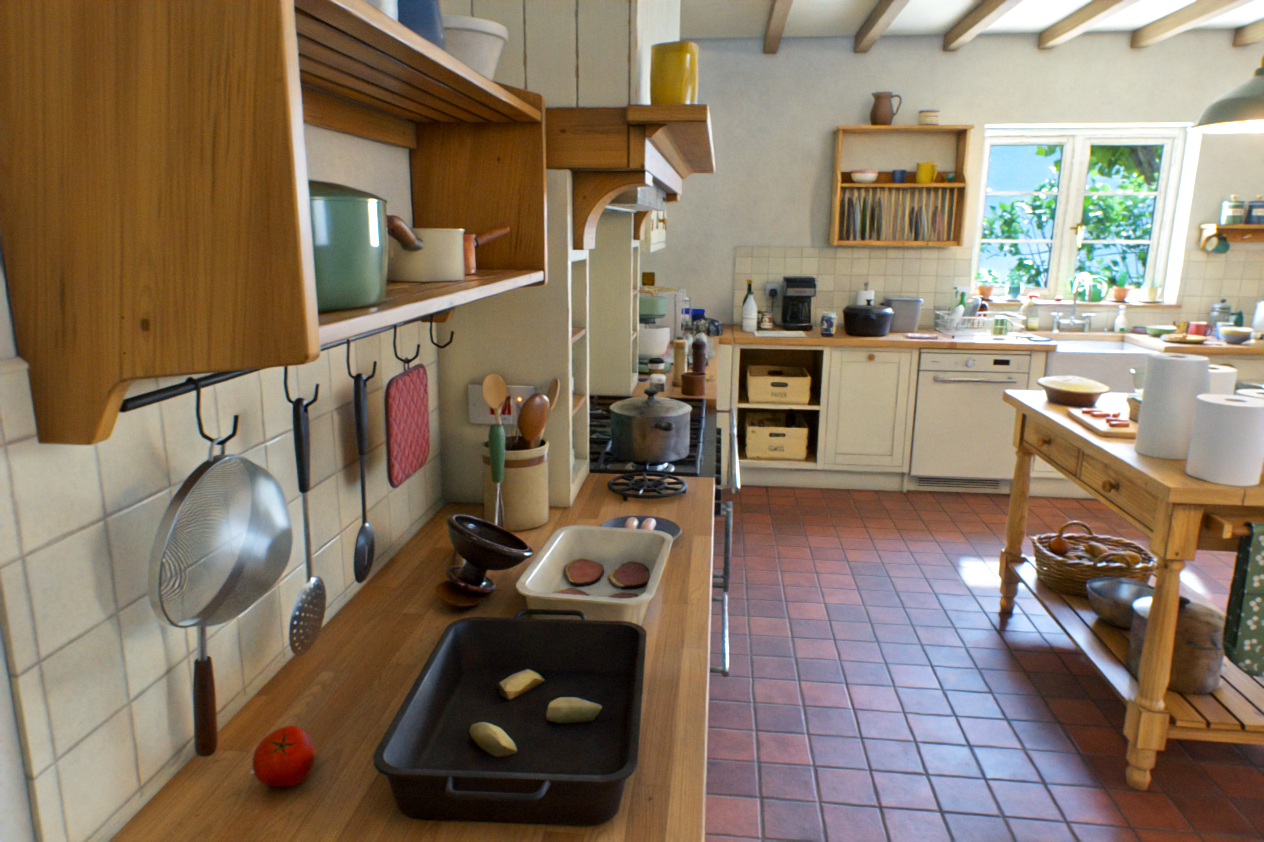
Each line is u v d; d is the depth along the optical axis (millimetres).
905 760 2522
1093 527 4500
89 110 706
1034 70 4994
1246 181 5011
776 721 2711
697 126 1737
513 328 1838
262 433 1158
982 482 5047
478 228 1704
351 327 825
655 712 1116
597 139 1733
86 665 847
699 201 5349
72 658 829
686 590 1488
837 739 2620
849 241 5083
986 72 5022
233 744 1042
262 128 694
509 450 1740
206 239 720
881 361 4880
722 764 2493
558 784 880
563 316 1821
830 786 2401
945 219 5011
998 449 4912
